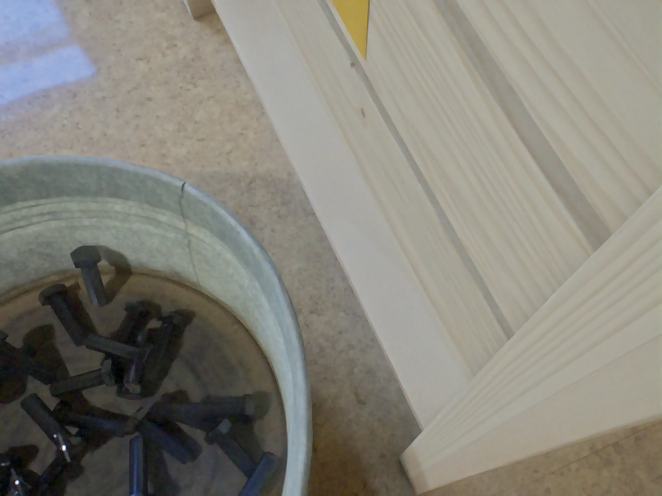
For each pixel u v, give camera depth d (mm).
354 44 337
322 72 423
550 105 189
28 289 850
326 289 857
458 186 279
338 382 812
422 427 660
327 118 793
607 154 173
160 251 800
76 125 950
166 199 698
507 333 302
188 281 845
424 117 284
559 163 212
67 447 729
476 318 327
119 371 785
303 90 808
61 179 698
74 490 762
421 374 677
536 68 188
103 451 777
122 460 774
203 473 767
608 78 161
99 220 766
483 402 339
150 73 984
